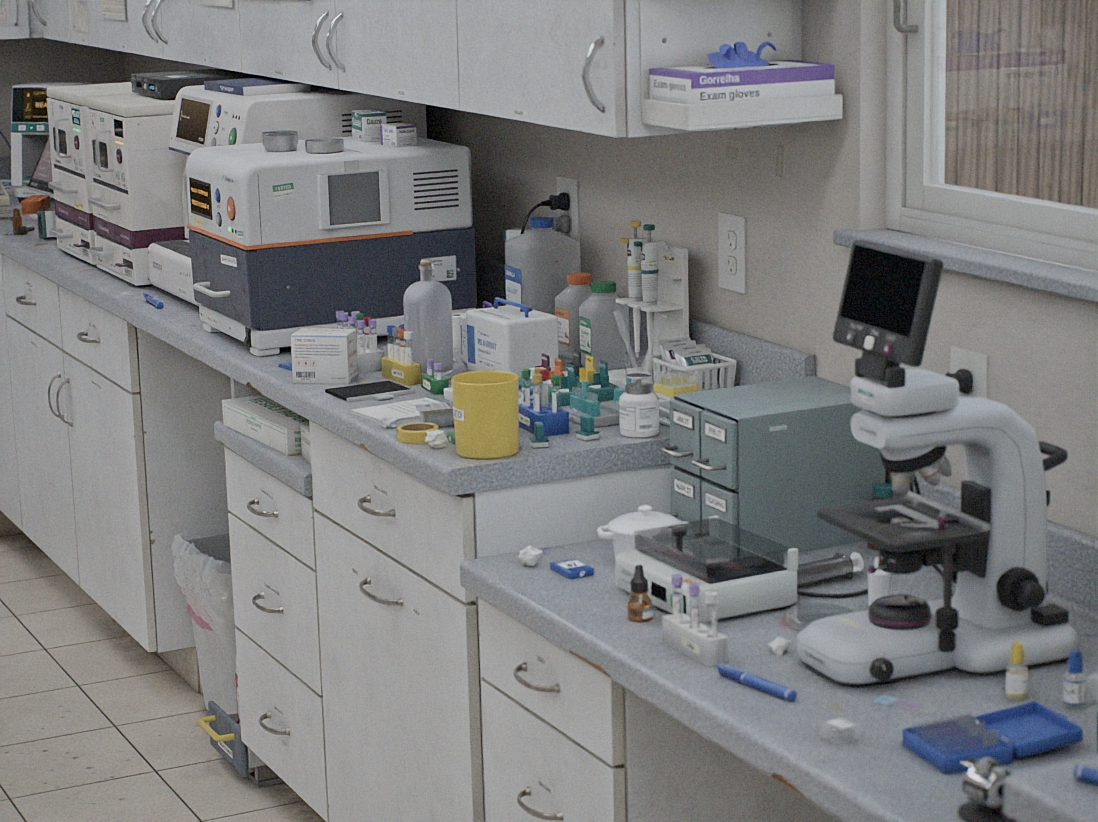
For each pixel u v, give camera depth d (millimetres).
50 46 6789
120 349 5000
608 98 3441
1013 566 2868
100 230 5204
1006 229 3215
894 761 2554
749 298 3778
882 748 2593
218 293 4276
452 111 4763
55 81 6814
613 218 4176
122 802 4547
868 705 2730
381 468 3673
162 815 4477
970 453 2882
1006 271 3104
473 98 3876
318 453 3933
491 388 3393
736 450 3289
